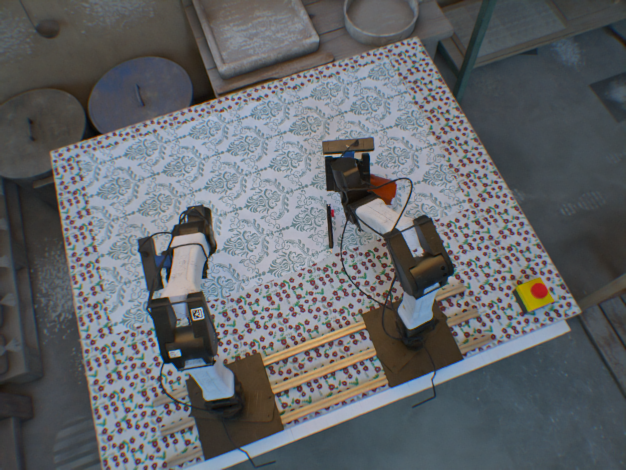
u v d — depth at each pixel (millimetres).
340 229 1395
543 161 2505
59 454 2034
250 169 1483
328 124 1540
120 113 2154
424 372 1206
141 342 1288
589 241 2323
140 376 1253
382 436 2017
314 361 1252
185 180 1478
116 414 1218
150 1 2130
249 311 1311
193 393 1197
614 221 2359
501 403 2051
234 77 1857
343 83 1602
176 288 874
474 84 2716
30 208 2507
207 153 1514
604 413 2019
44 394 2134
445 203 1416
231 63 1808
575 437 1988
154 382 1246
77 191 1478
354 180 1107
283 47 1829
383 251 1365
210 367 919
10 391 2144
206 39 1939
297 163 1485
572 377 2081
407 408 2057
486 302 1296
